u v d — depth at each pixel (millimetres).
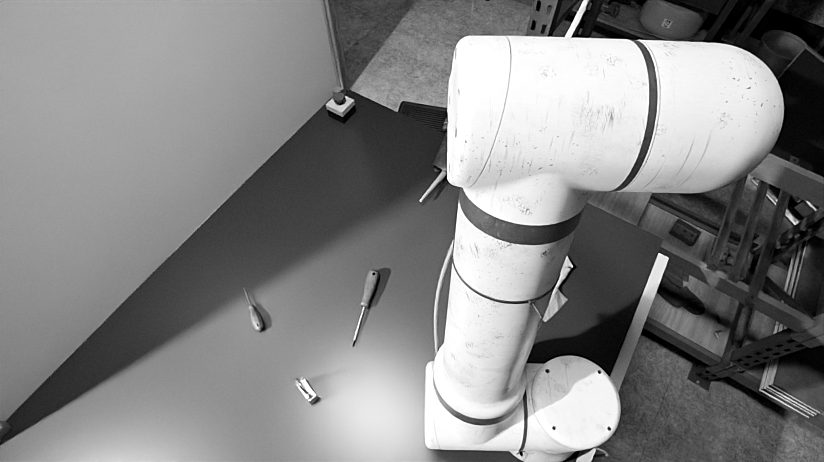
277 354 1056
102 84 817
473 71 328
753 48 2822
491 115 328
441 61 2719
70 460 934
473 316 525
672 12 2459
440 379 703
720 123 327
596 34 2870
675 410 1698
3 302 845
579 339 1080
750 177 2281
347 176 1328
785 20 2699
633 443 1638
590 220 1254
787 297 1463
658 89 325
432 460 943
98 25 761
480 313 512
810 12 2597
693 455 1616
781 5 2659
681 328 1670
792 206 2172
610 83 325
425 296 1135
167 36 884
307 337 1078
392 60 2721
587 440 708
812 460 1604
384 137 1408
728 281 1282
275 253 1195
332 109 1406
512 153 342
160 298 1126
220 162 1189
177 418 981
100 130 856
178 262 1179
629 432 1658
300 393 1011
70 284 960
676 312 1703
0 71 668
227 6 972
